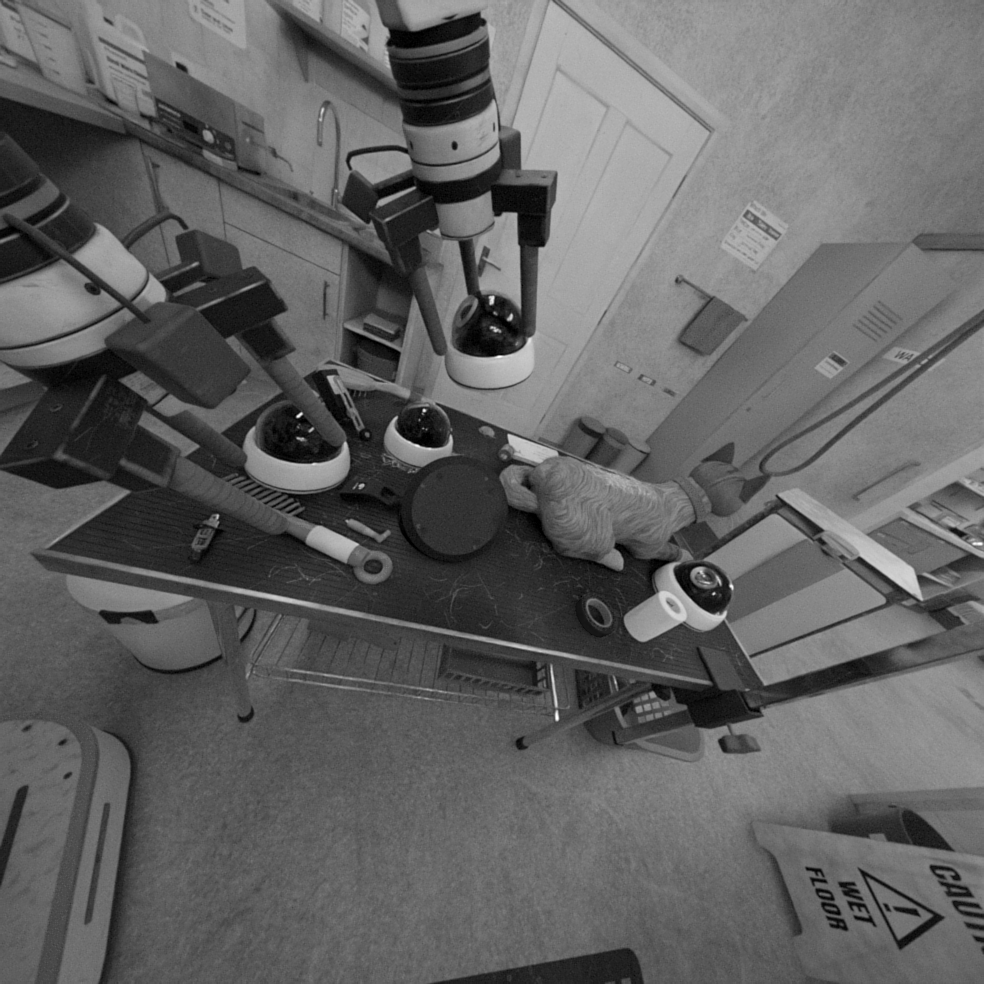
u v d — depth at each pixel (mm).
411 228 227
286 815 667
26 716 476
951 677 2609
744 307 1872
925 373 1452
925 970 716
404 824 728
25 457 107
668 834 933
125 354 122
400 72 176
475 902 686
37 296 106
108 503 285
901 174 1487
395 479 468
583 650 382
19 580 760
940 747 1821
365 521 389
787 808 1150
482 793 826
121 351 120
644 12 1204
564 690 1128
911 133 1400
